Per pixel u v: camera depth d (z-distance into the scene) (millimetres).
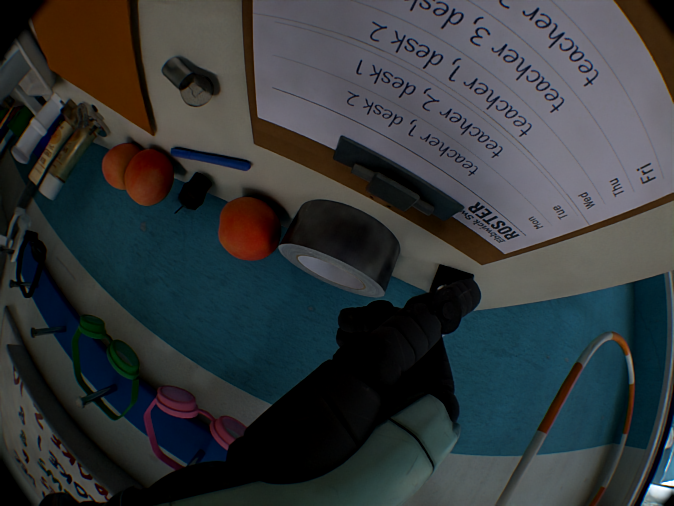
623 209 62
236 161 193
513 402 318
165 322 275
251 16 62
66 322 208
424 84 76
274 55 82
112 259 278
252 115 131
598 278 118
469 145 94
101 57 71
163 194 251
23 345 156
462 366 324
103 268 270
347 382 55
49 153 173
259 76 97
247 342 290
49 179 178
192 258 306
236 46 82
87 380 210
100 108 164
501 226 133
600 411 336
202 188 245
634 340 438
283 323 305
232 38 77
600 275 114
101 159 316
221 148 189
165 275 292
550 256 134
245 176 227
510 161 88
